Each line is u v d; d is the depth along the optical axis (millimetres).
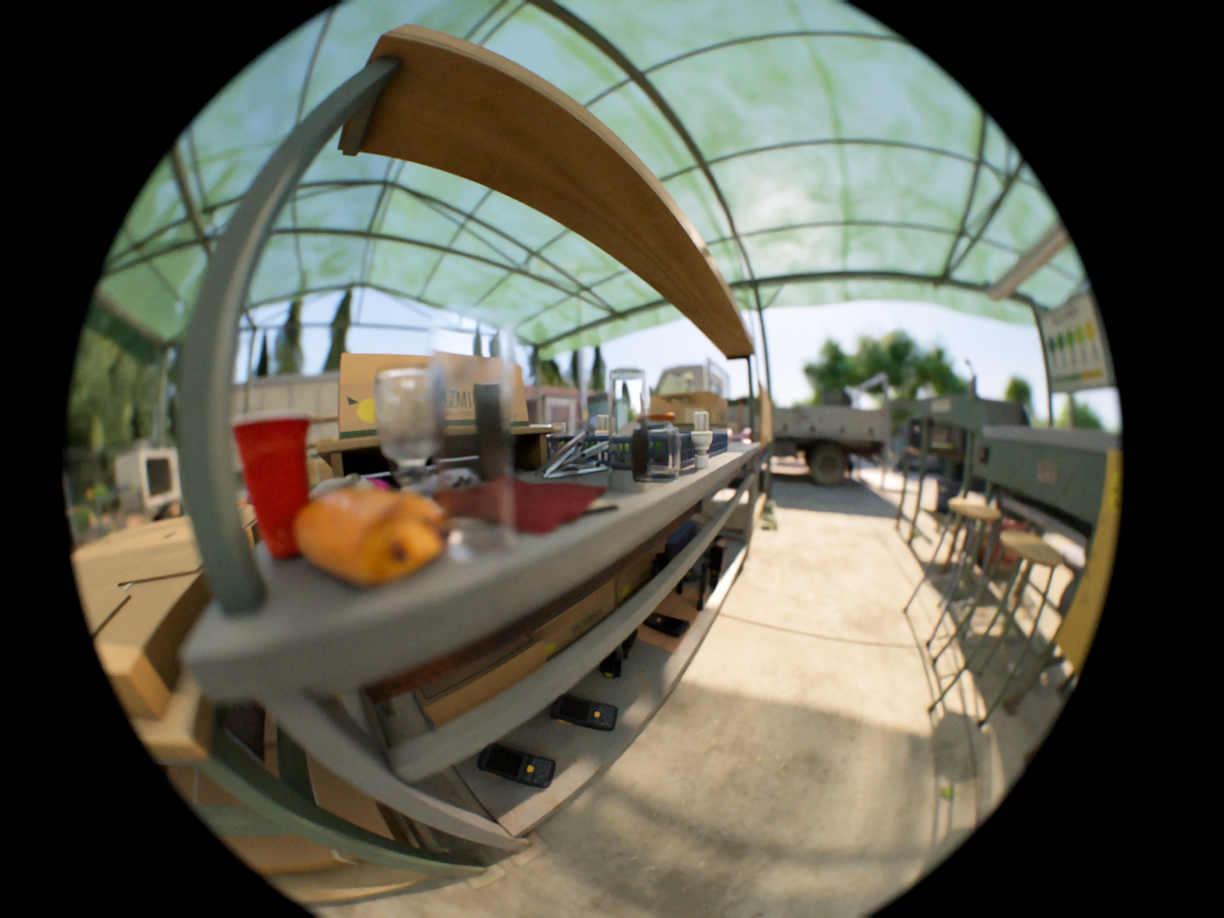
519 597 151
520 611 184
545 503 264
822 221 1215
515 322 4548
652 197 300
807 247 1639
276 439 97
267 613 52
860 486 2887
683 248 450
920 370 4527
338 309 6894
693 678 716
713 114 596
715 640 892
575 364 17259
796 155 668
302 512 104
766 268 2239
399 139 96
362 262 2110
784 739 359
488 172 217
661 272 565
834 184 725
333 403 3171
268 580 75
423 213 1649
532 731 413
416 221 1737
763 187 1153
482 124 123
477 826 96
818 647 666
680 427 1137
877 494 2372
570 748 370
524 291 3493
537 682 211
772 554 1540
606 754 353
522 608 185
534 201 306
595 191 291
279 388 2269
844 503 2292
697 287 626
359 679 84
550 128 152
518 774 277
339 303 6921
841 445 3056
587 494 297
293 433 112
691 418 1096
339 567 92
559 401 7799
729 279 2666
